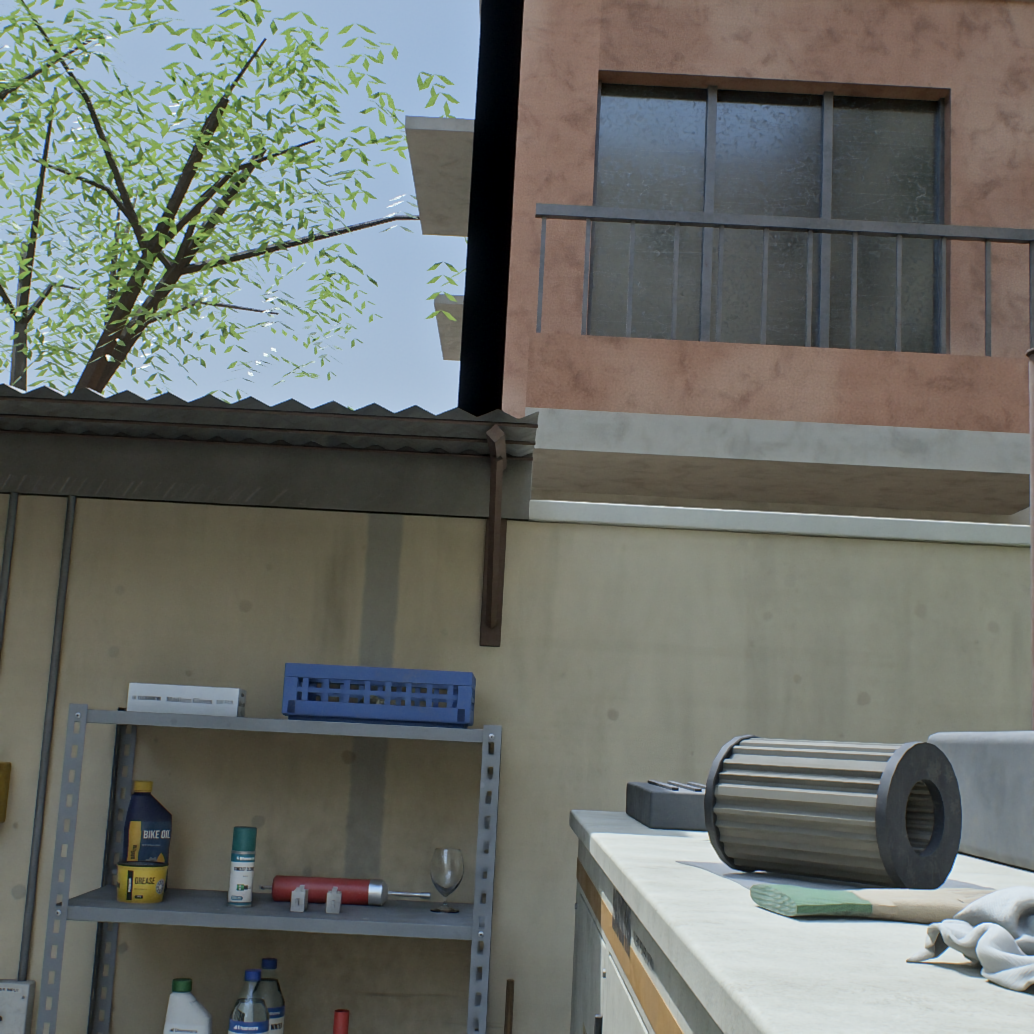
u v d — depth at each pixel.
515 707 3.261
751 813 1.488
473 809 3.223
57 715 3.246
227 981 3.156
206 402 2.611
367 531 3.323
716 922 1.112
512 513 3.314
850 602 3.309
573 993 2.715
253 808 3.218
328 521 3.326
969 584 3.319
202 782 3.226
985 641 3.298
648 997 1.398
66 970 3.156
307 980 3.159
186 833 3.207
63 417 2.908
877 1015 0.746
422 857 3.205
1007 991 0.847
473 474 3.328
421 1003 3.153
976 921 0.979
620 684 3.272
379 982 3.160
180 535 3.316
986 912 0.970
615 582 3.310
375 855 3.204
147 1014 3.143
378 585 3.303
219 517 3.324
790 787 1.467
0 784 3.160
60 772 3.226
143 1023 3.140
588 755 3.245
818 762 1.468
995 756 1.929
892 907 1.176
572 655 3.282
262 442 3.283
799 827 1.450
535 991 3.160
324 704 2.901
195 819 3.212
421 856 3.205
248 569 3.305
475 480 3.325
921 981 0.868
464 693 2.908
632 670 3.278
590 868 2.404
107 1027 3.126
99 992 3.138
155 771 3.228
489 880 2.800
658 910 1.200
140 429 3.242
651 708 3.264
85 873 3.190
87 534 3.314
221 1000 3.150
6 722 3.242
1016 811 1.839
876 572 3.321
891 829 1.374
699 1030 1.052
